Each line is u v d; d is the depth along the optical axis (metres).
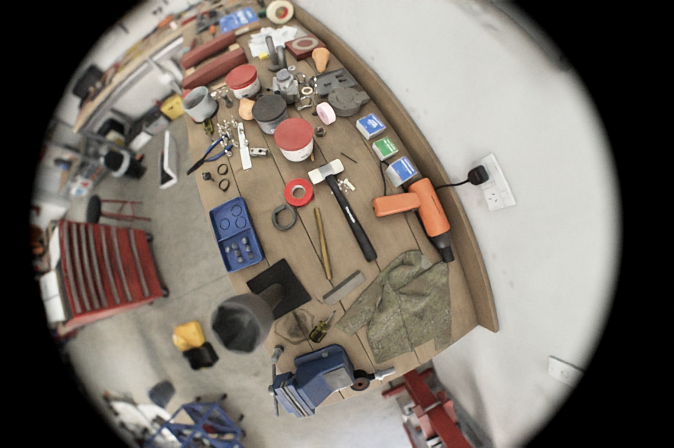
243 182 0.537
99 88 0.589
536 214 0.223
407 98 0.431
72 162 0.973
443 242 0.458
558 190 0.162
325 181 0.535
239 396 1.279
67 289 0.416
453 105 0.307
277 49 0.429
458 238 0.481
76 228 0.584
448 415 0.468
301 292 0.499
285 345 0.491
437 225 0.454
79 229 0.612
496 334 0.420
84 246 0.614
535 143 0.175
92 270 0.647
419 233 0.519
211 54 0.588
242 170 0.541
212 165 0.544
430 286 0.491
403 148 0.545
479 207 0.379
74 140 0.922
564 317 0.171
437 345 0.482
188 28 0.663
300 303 0.496
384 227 0.522
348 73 0.554
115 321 1.330
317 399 0.362
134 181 1.490
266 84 0.574
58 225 0.447
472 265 0.453
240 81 0.486
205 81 0.554
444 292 0.499
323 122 0.554
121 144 1.381
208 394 1.272
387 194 0.531
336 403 1.277
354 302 0.501
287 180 0.536
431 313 0.493
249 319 0.307
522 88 0.146
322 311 0.501
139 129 1.343
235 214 0.524
